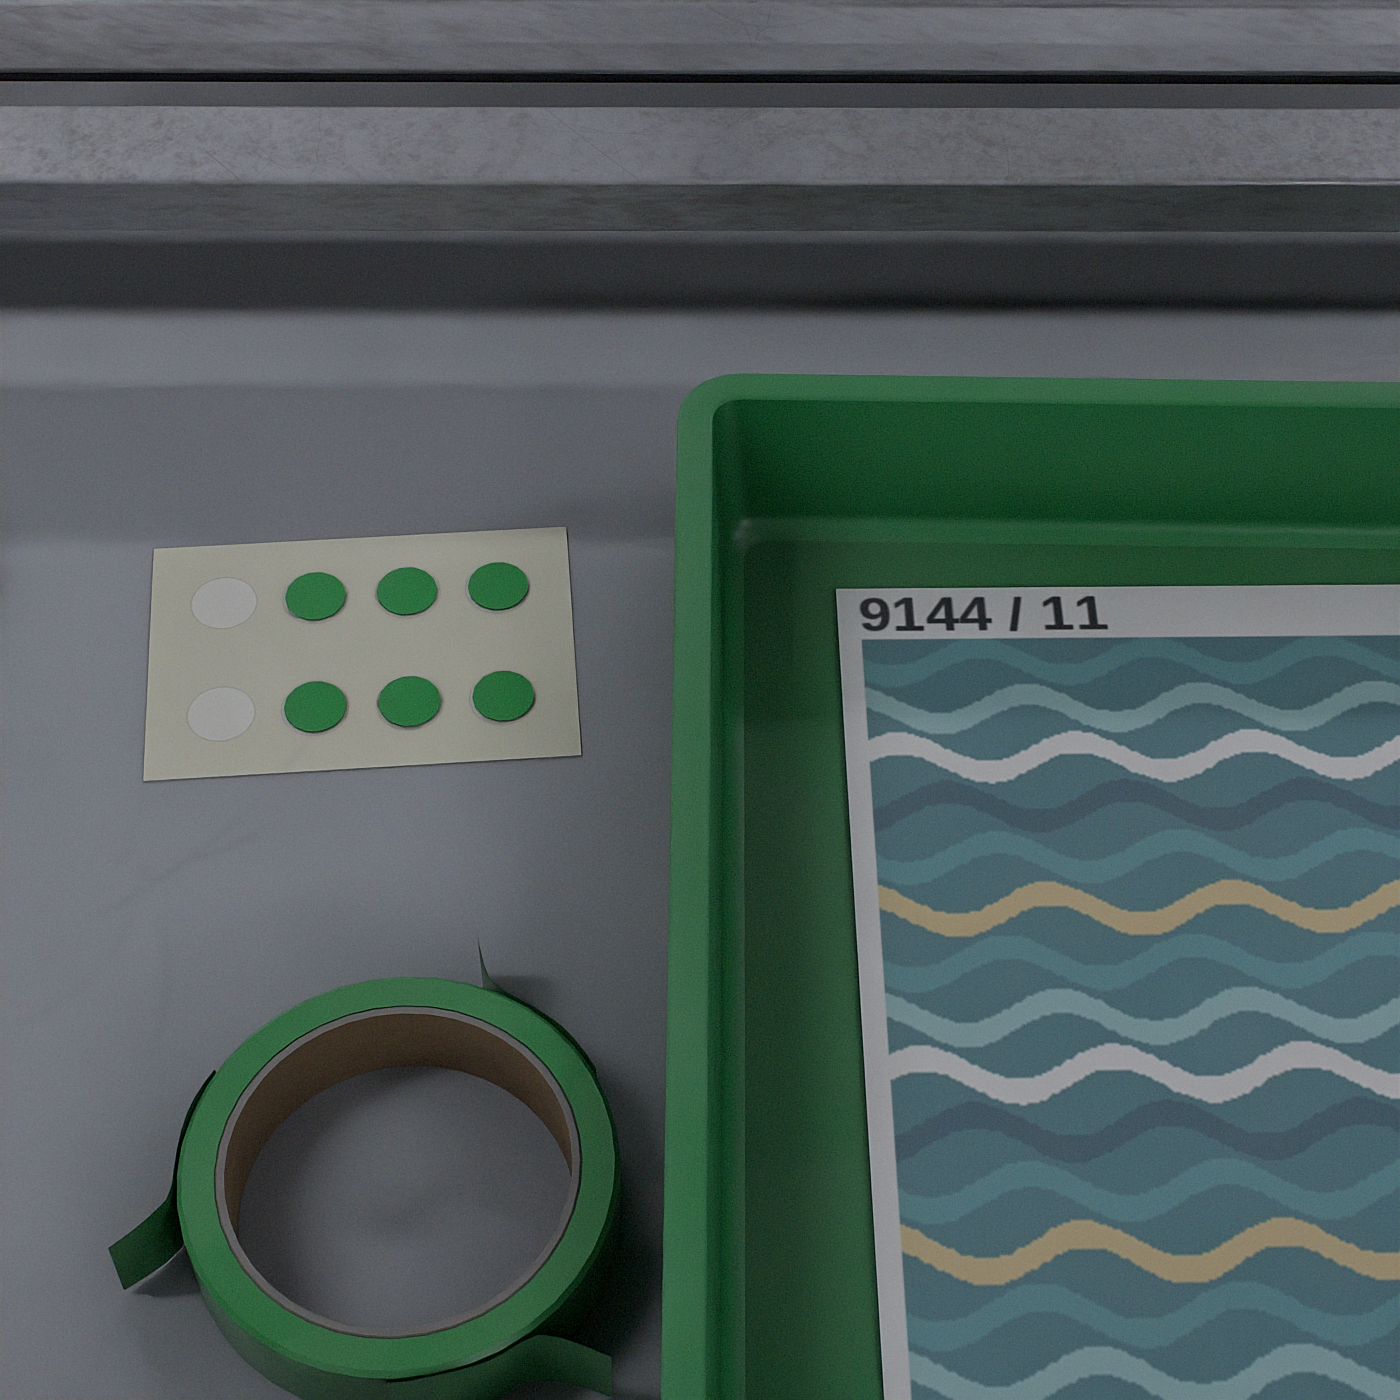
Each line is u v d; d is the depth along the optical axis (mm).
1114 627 727
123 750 706
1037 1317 614
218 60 802
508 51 802
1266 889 680
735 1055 652
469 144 757
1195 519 745
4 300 797
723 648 718
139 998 664
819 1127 643
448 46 802
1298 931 674
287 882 683
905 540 745
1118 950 670
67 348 787
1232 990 664
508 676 719
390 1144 642
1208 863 685
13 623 729
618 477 761
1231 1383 606
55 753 705
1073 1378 606
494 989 642
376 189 751
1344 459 728
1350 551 745
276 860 687
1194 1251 624
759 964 668
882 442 724
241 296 799
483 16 799
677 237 815
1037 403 713
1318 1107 646
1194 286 806
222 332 791
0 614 731
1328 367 788
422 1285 622
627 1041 658
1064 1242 625
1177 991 663
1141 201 758
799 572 739
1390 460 728
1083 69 807
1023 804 694
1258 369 788
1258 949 670
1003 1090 647
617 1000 665
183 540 746
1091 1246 624
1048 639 725
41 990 665
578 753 706
